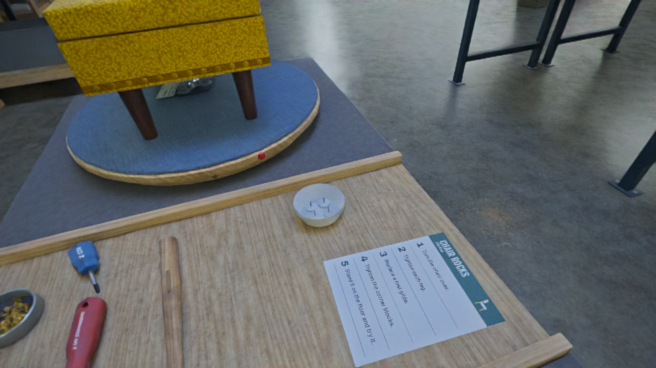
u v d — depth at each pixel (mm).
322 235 556
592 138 1677
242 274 504
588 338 939
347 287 478
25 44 2116
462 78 2289
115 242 565
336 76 2414
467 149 1655
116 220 574
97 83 556
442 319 436
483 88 2158
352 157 706
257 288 485
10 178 1646
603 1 3620
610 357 898
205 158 628
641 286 1052
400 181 652
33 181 694
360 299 463
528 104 1971
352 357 406
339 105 887
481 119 1866
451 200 1385
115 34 530
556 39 2270
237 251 538
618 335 941
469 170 1529
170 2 521
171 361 395
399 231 555
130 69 559
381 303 457
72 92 2414
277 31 3330
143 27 530
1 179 1643
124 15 513
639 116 1814
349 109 868
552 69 2333
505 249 1184
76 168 722
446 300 456
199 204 596
